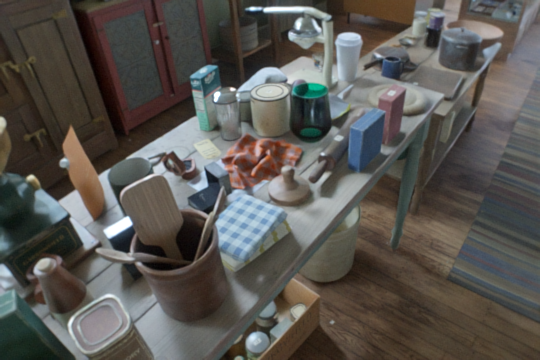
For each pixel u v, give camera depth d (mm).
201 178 972
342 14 4674
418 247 1786
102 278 742
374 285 1638
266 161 950
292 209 874
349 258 1622
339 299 1594
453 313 1511
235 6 2797
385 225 1903
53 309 555
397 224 1675
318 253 1531
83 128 2256
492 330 1440
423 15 2135
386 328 1480
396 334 1458
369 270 1700
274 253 779
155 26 2454
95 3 2148
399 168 1919
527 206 1955
